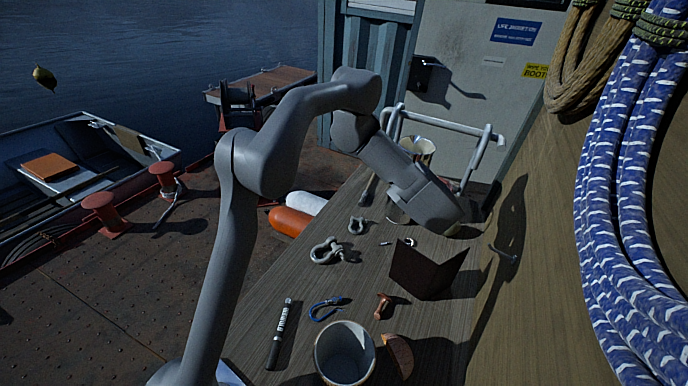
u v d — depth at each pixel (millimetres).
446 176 2041
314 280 669
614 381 202
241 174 290
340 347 529
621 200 228
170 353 1239
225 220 311
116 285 1468
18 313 1320
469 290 682
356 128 461
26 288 1418
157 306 1398
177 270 1566
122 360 1204
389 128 946
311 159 2576
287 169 303
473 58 1549
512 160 799
